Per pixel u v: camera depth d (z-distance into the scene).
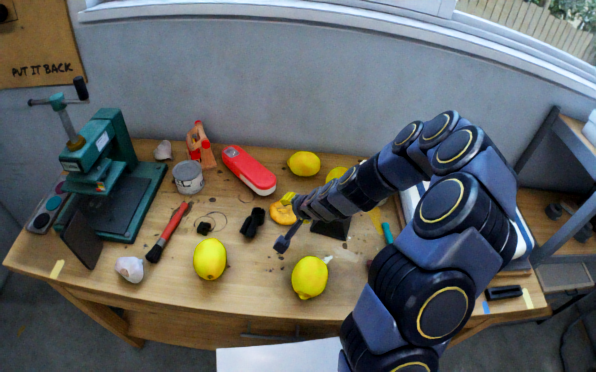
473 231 0.157
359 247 0.712
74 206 0.640
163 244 0.628
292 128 0.889
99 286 0.539
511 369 1.279
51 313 1.174
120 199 0.681
